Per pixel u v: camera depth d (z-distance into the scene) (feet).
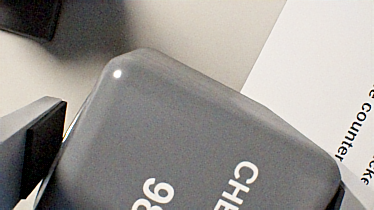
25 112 0.404
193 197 0.368
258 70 0.668
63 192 0.365
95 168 0.361
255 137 0.365
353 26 0.664
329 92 0.679
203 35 0.658
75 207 0.365
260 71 0.669
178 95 0.358
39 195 0.429
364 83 0.679
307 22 0.660
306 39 0.664
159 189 0.366
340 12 0.660
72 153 0.364
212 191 0.368
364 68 0.675
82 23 0.647
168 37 0.656
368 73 0.677
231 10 0.654
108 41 0.653
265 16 0.657
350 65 0.673
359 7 0.660
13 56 0.651
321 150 0.391
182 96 0.359
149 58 0.403
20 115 0.393
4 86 0.657
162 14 0.650
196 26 0.655
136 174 0.363
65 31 0.648
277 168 0.367
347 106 0.683
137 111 0.355
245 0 0.652
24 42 0.648
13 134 0.345
